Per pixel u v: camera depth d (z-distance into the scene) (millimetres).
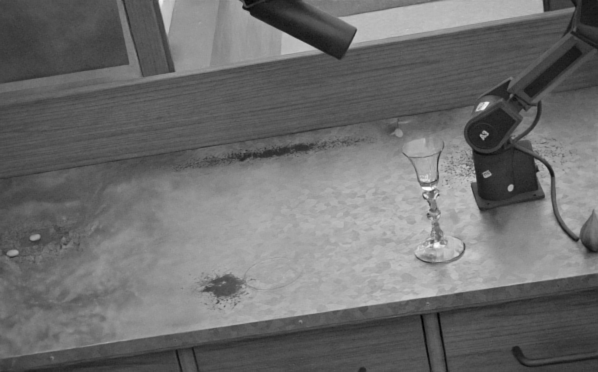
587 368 2342
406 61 2705
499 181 2416
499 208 2425
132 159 2798
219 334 2286
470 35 2680
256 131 2772
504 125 2352
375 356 2339
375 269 2337
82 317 2369
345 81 2724
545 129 2618
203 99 2744
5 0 2707
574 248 2290
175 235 2534
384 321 2310
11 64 2761
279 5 2390
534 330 2313
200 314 2317
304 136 2755
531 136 2606
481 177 2426
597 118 2619
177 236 2530
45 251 2565
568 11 2662
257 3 2382
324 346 2332
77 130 2777
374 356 2339
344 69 2713
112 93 2742
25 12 2714
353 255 2383
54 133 2780
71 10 2711
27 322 2385
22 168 2814
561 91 2729
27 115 2765
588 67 2705
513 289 2242
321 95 2737
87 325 2347
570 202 2403
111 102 2750
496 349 2329
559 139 2580
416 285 2280
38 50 2747
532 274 2251
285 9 2390
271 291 2336
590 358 2278
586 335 2315
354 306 2262
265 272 2386
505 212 2412
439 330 2320
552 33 2676
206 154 2763
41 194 2744
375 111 2750
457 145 2625
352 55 2701
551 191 2428
